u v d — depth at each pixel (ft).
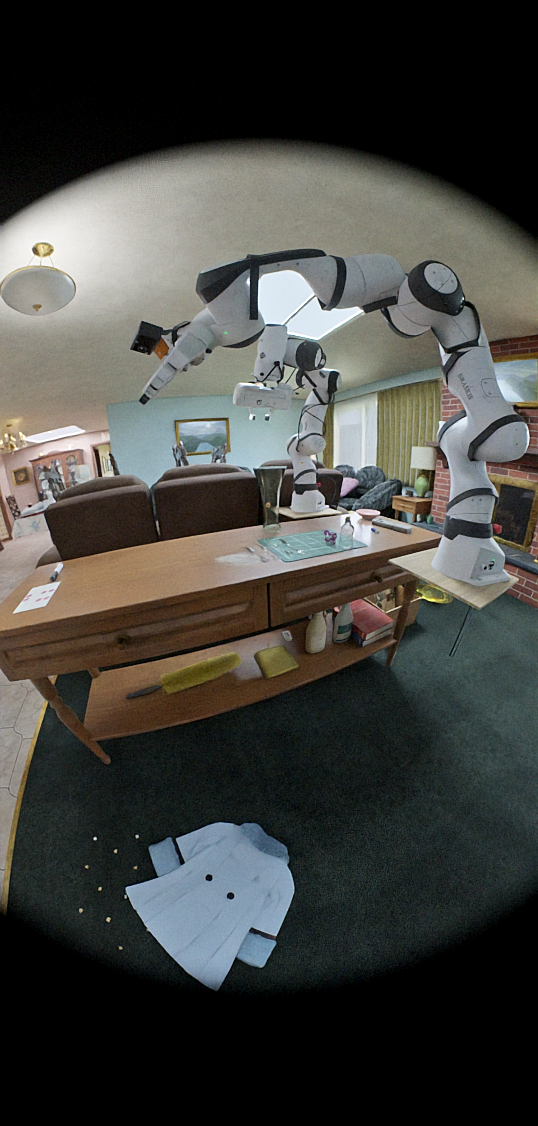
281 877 1.332
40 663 1.511
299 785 2.260
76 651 1.604
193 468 3.953
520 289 1.911
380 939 0.660
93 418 13.725
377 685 3.515
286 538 2.742
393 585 2.673
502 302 2.562
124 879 1.184
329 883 1.241
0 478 14.679
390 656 3.722
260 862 1.462
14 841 1.128
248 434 15.402
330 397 3.370
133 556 2.501
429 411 8.339
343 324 5.531
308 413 3.381
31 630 1.355
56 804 1.725
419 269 0.700
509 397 4.649
